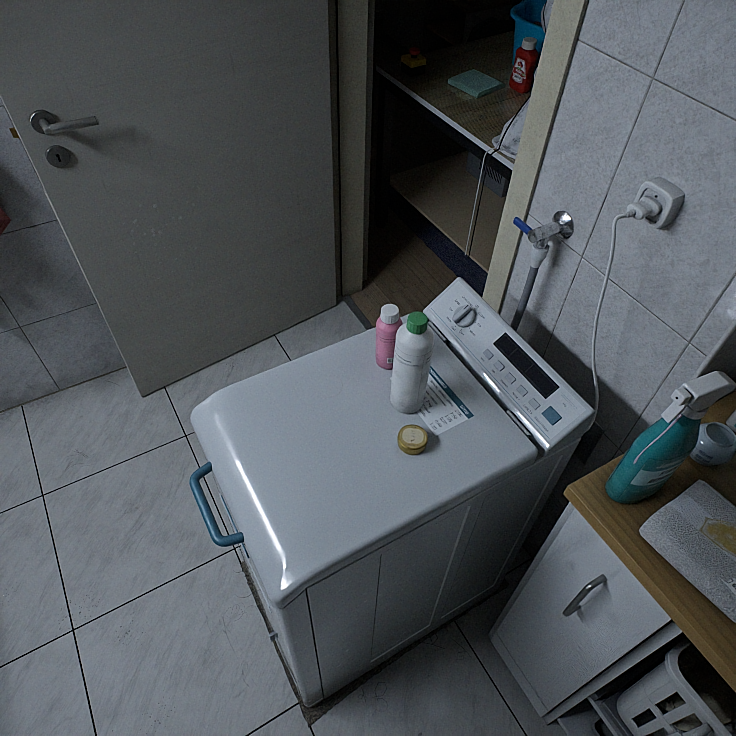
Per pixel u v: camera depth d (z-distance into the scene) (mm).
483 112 2009
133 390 2113
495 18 3186
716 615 808
